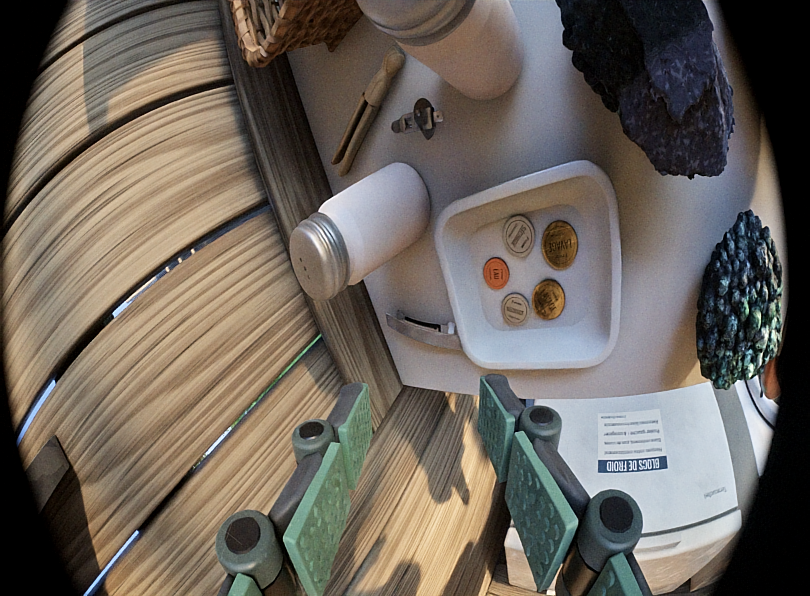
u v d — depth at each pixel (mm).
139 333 102
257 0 112
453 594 426
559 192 114
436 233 166
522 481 52
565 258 127
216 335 155
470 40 57
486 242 162
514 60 84
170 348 122
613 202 86
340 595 198
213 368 150
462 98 132
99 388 65
